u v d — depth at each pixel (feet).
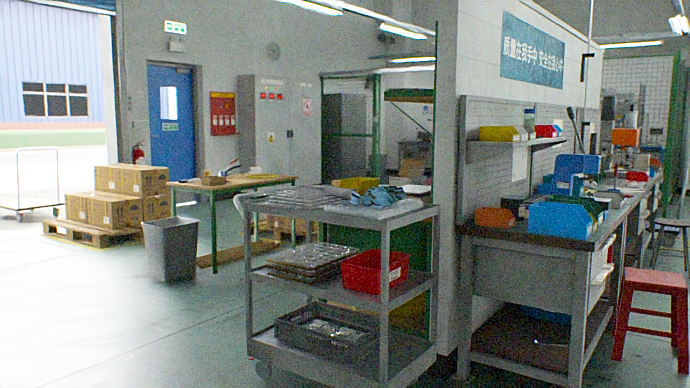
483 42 8.679
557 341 8.751
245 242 8.206
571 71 14.129
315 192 8.176
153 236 13.513
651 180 14.327
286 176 16.722
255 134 27.033
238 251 16.177
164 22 23.407
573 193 11.289
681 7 19.972
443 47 7.943
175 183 14.808
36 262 15.390
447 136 8.063
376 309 6.883
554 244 7.370
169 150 24.996
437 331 8.538
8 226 20.481
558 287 7.642
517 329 9.244
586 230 7.186
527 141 8.280
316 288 7.451
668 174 22.503
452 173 8.084
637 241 13.845
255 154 27.196
